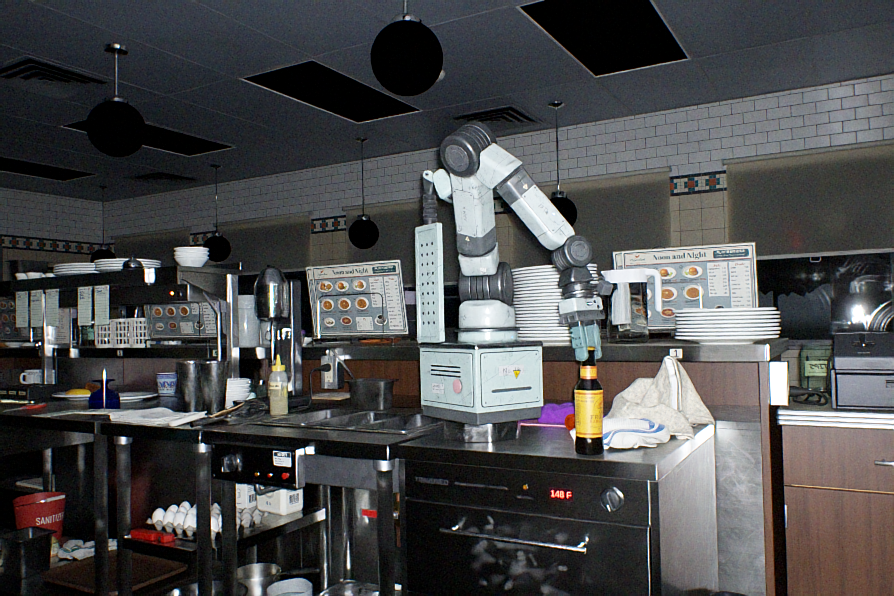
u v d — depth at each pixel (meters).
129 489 2.283
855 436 1.848
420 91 2.969
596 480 1.485
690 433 1.703
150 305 3.250
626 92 4.930
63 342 3.390
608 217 5.546
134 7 3.445
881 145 4.631
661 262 2.379
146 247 8.212
